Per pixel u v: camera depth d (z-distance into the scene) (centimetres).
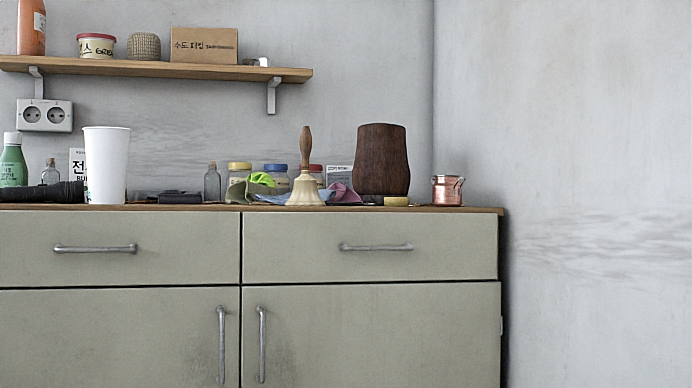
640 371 115.0
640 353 115.0
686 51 105.6
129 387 139.2
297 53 194.4
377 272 150.3
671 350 108.1
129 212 139.4
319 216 147.6
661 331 110.3
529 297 149.6
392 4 200.4
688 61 105.2
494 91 166.1
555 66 140.7
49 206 137.2
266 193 170.6
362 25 198.5
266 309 145.2
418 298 152.3
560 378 137.8
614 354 121.6
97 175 142.5
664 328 109.7
